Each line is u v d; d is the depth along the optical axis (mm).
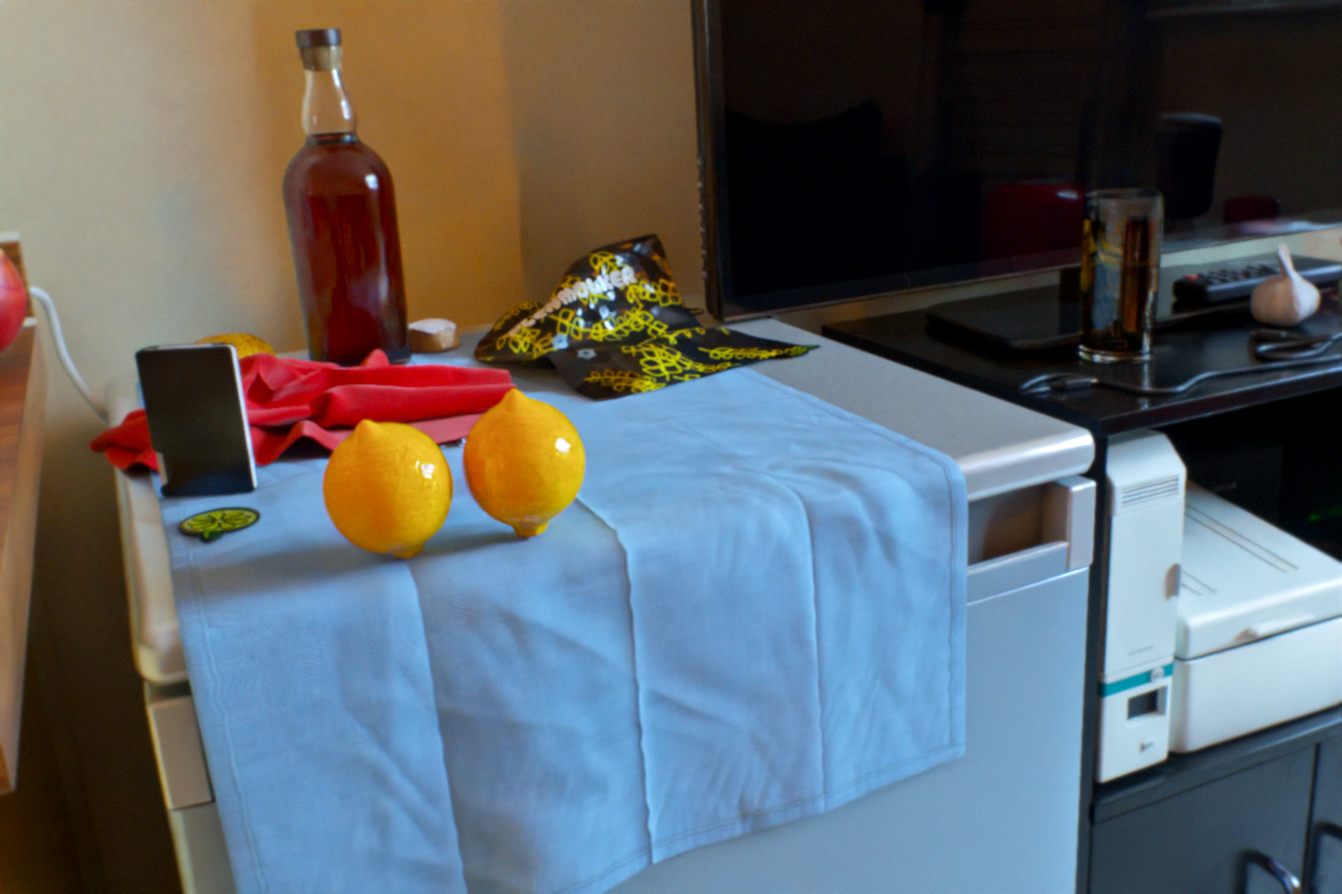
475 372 916
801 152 1082
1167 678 1091
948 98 1128
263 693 586
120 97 1060
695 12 1035
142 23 1053
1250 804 1162
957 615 743
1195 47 1227
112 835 1214
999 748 797
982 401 836
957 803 792
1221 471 1444
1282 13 1261
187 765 589
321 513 702
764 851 734
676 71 1253
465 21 1159
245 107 1101
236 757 589
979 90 1139
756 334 1059
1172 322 1193
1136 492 1020
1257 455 1460
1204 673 1114
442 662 616
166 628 575
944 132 1135
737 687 687
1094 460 975
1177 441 1551
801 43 1056
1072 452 761
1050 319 1207
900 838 777
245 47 1089
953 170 1149
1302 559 1187
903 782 767
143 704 1195
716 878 724
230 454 729
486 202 1209
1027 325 1190
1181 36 1216
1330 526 1449
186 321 1125
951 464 726
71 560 1136
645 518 664
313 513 702
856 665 717
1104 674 1057
